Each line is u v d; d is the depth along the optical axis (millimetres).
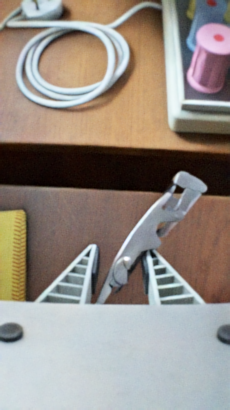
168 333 72
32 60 407
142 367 62
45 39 418
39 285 332
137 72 397
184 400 53
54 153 424
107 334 72
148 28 421
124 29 421
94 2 440
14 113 382
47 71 400
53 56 408
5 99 389
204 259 338
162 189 521
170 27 371
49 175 495
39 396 54
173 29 367
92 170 469
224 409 50
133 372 60
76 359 64
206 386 56
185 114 334
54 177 501
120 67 384
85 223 351
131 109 380
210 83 328
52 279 334
